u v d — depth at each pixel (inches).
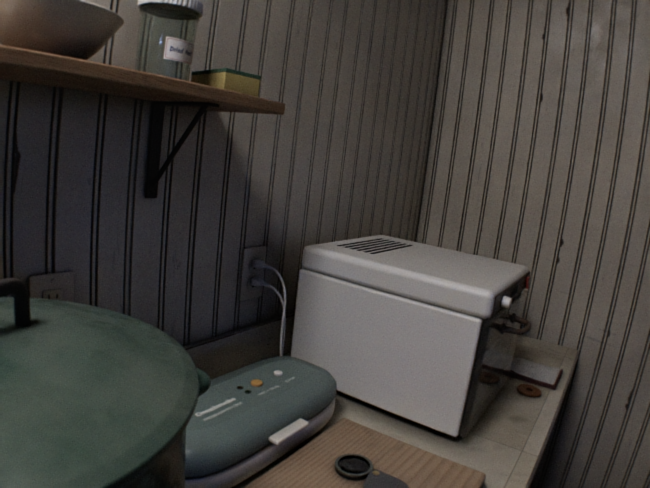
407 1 53.68
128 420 9.87
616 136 53.16
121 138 27.33
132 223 29.25
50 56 16.75
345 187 49.83
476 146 62.78
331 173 47.16
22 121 22.03
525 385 43.12
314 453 27.93
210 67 32.06
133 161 28.39
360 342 35.96
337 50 44.05
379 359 35.16
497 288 31.91
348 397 38.15
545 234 58.66
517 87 59.18
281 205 41.60
